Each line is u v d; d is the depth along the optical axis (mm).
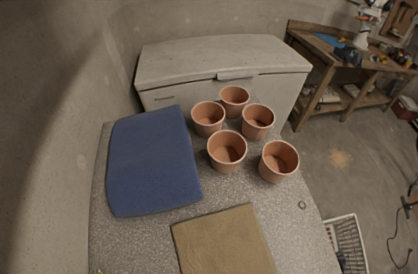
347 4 1032
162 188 340
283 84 986
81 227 306
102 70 570
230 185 402
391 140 1561
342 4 1038
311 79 1860
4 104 154
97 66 526
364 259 675
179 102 936
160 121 454
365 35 1056
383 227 964
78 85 398
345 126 1706
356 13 1105
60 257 208
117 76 740
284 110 1214
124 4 865
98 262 282
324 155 1471
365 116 1828
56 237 219
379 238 916
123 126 446
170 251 311
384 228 956
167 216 357
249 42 1052
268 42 1071
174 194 339
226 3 1024
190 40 1073
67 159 319
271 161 430
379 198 1136
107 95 606
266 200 375
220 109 476
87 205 357
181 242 316
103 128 521
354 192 1212
